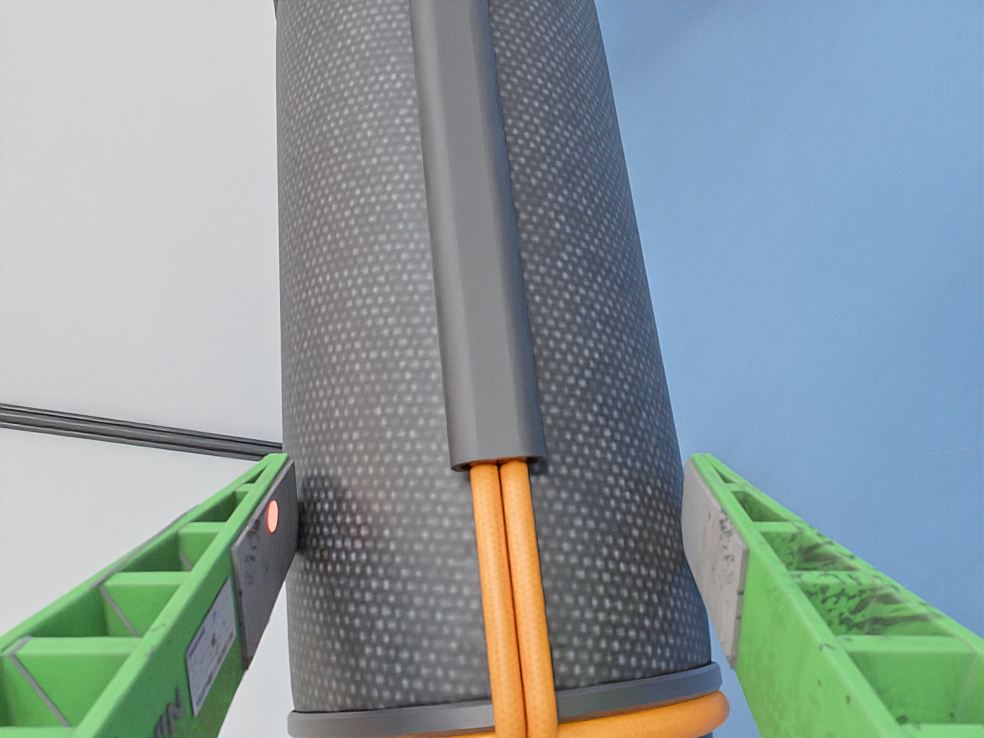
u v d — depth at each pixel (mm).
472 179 151
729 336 475
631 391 162
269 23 737
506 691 125
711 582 140
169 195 796
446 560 139
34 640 97
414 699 135
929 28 380
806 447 402
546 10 187
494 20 179
